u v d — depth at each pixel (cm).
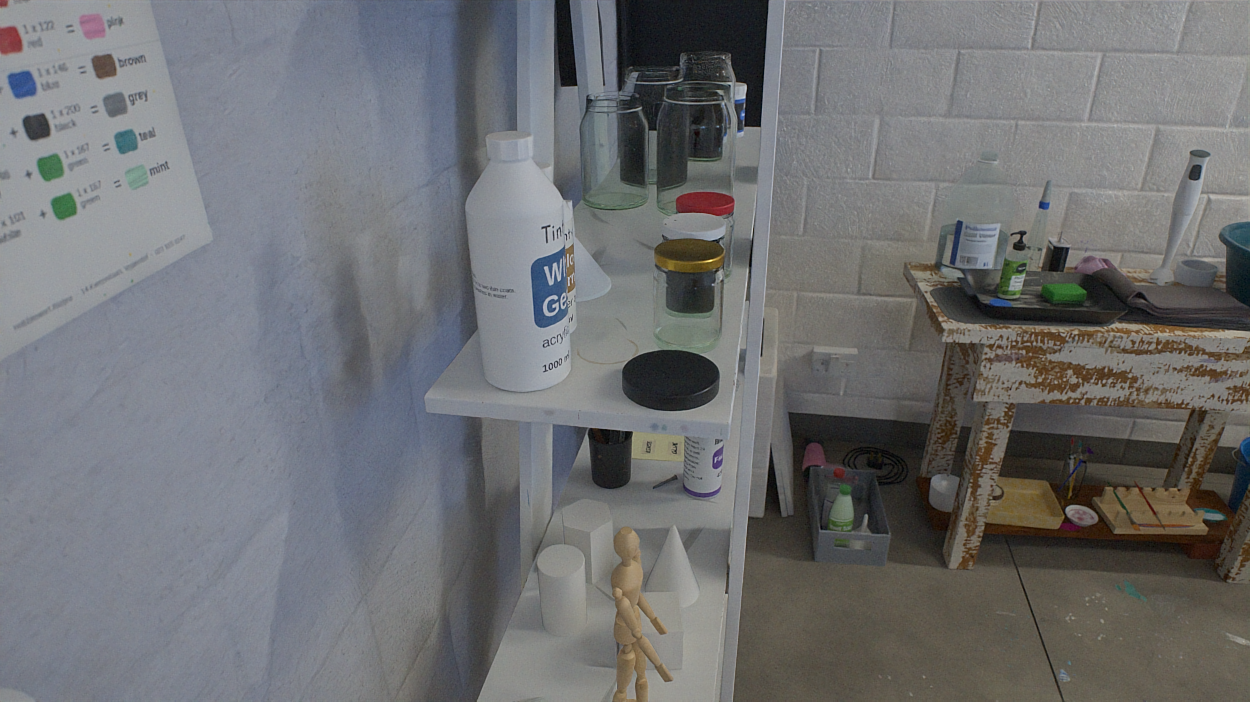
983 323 194.5
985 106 229.0
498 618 142.8
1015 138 231.2
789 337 276.7
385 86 86.6
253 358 66.8
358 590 88.2
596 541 110.6
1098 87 220.5
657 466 139.4
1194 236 233.3
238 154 63.0
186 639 61.0
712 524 125.0
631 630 78.4
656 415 70.3
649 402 71.0
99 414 51.2
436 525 110.1
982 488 216.2
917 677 196.6
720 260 77.0
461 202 110.6
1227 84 212.9
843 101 236.7
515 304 69.8
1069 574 226.9
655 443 145.5
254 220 65.7
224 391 63.3
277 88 67.4
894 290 260.9
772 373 229.9
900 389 277.1
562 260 71.1
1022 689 191.9
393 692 99.6
